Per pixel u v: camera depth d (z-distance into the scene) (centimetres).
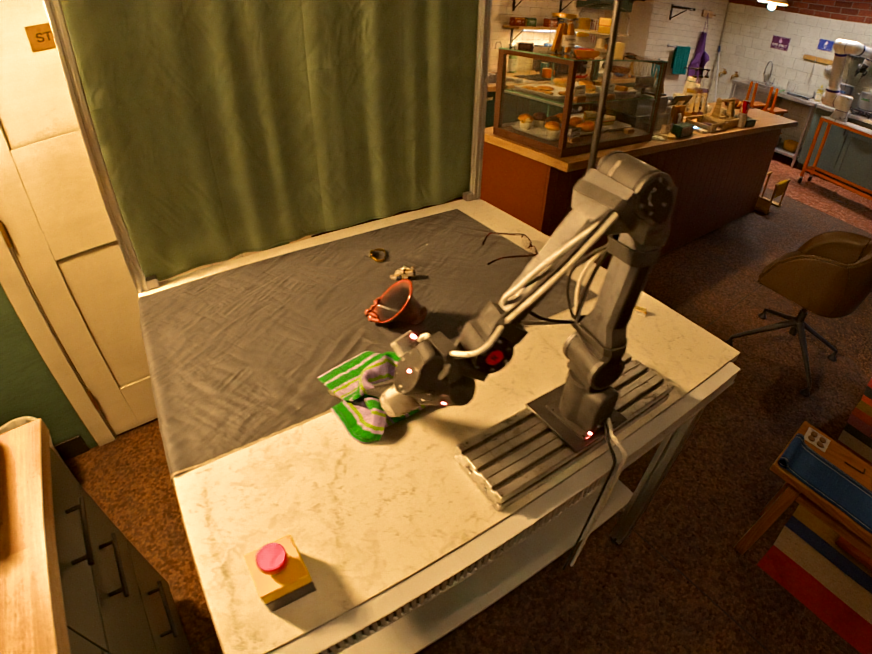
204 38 95.5
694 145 271.6
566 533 133.9
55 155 122.7
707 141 256.4
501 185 235.5
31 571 57.3
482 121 147.0
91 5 77.8
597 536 156.9
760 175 370.0
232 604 56.5
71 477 91.0
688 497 168.0
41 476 71.2
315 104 119.0
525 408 80.6
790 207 419.4
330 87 118.4
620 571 146.1
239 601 56.9
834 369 225.7
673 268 307.8
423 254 131.4
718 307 271.3
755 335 249.5
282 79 111.3
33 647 49.0
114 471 172.4
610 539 155.8
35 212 126.9
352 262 127.6
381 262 127.6
